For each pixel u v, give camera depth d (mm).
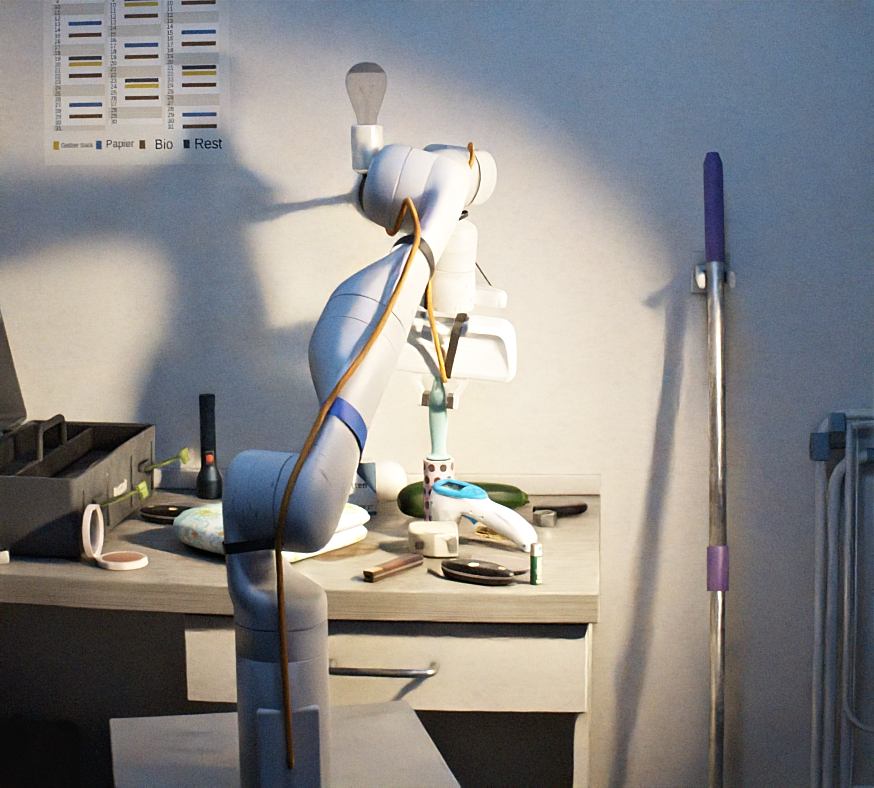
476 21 2483
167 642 2557
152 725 1766
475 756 2506
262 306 2528
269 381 2529
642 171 2460
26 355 2573
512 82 2479
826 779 2351
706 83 2446
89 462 2406
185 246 2540
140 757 1670
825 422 2407
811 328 2436
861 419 2404
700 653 2463
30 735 2414
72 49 2552
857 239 2425
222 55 2525
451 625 1982
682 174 2453
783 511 2445
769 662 2452
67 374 2566
